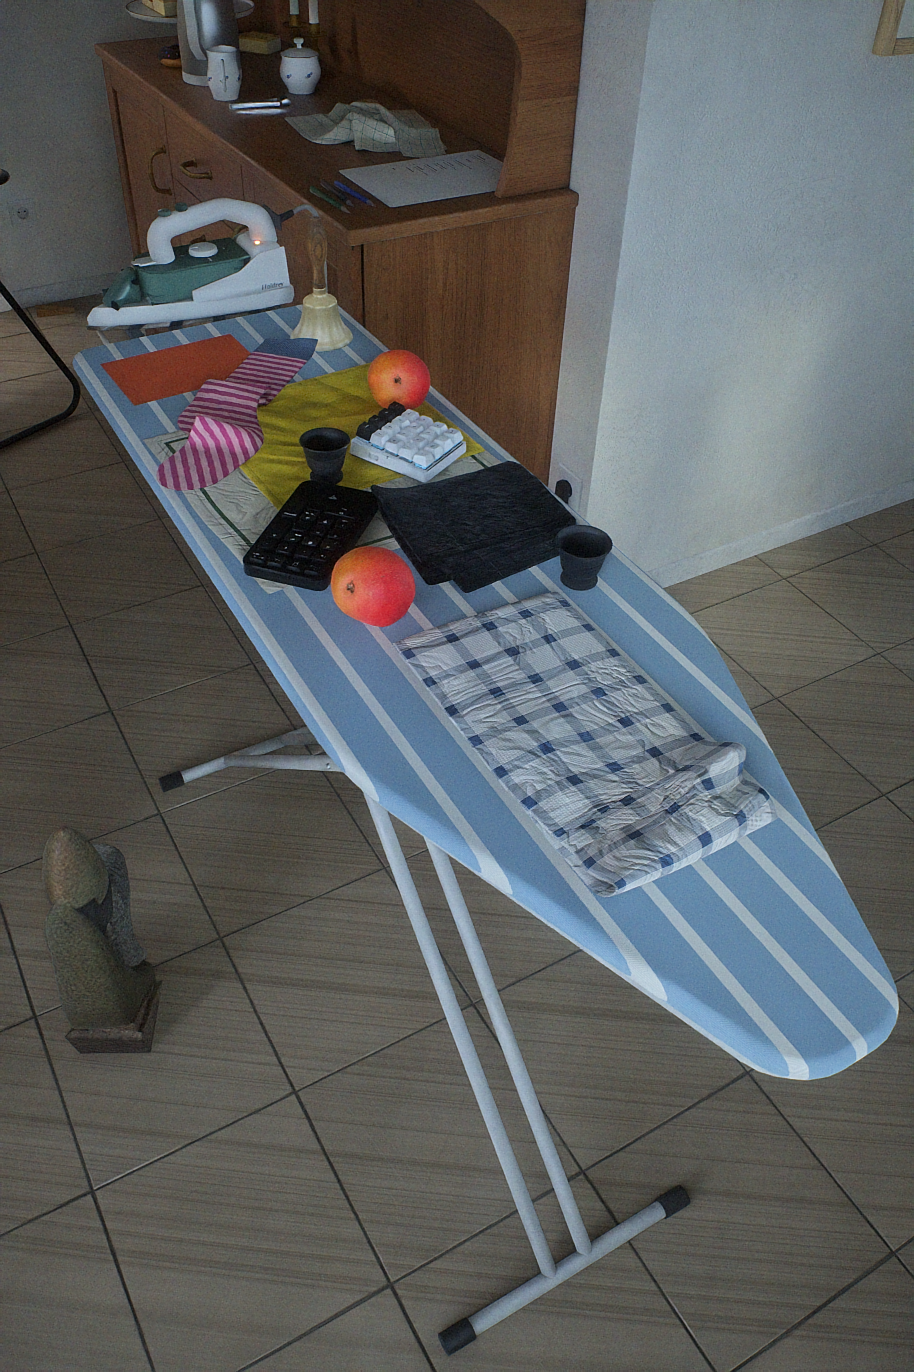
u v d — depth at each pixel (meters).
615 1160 1.506
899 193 2.112
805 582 2.527
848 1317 1.358
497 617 0.988
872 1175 1.497
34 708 2.139
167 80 2.397
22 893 1.811
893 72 1.913
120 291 1.435
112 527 2.608
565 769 0.849
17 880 1.830
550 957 1.751
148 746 2.073
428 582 1.031
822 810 2.002
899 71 1.918
